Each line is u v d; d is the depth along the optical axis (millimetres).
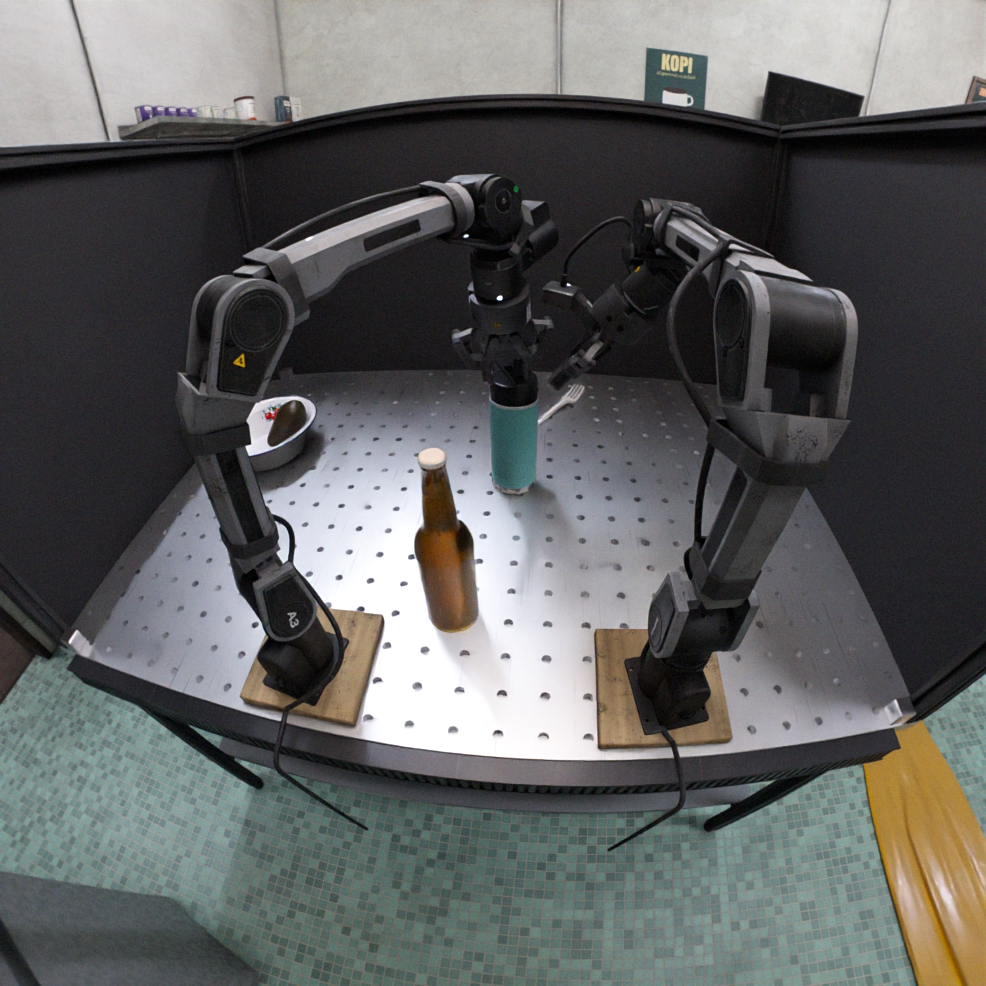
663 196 825
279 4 1813
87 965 339
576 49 1996
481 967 685
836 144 529
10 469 423
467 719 476
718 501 753
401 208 345
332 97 2288
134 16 1050
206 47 1474
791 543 666
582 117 732
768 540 291
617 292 508
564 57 2042
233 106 1835
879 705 427
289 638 426
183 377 296
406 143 795
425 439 915
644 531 702
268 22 1822
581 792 440
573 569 647
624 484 792
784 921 685
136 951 438
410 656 541
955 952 517
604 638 539
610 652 523
